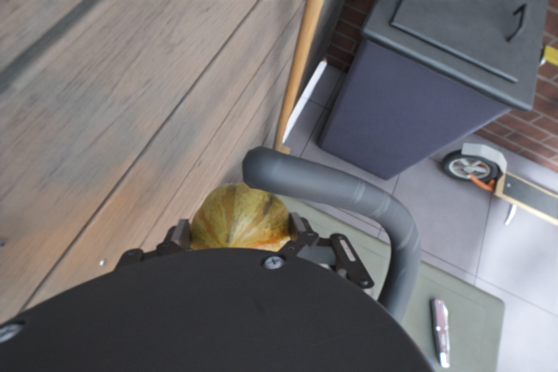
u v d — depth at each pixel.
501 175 1.102
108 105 0.182
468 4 0.682
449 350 0.482
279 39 0.482
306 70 0.963
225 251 0.051
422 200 1.182
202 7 0.229
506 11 0.694
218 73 0.316
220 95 0.351
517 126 1.209
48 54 0.133
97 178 0.206
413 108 0.773
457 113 0.723
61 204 0.184
